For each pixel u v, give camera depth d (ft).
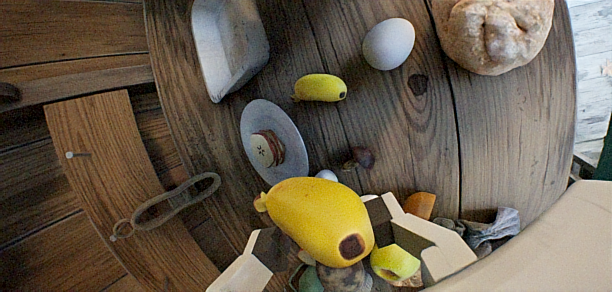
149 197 0.574
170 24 0.730
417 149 0.586
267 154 0.891
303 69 0.724
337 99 0.561
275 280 1.073
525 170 0.389
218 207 0.895
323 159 0.838
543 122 0.326
